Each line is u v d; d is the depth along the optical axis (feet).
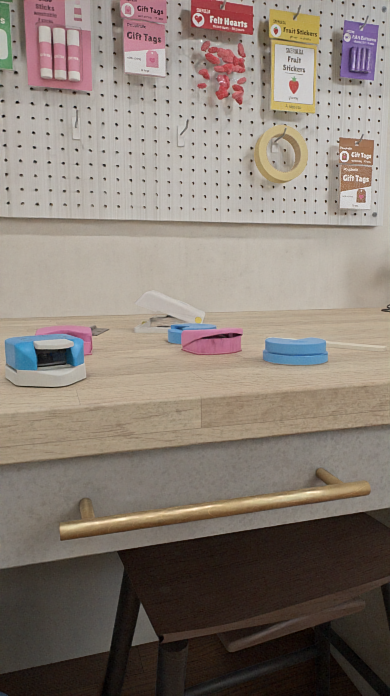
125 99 3.160
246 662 3.616
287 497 1.252
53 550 1.246
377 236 3.890
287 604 1.996
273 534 2.526
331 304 3.859
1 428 1.075
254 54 3.350
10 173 3.033
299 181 3.565
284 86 3.317
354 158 3.539
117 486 1.270
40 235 3.200
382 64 3.621
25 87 2.992
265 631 1.932
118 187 3.221
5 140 3.001
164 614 1.884
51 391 1.238
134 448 1.166
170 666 1.887
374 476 1.491
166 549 2.358
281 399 1.256
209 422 1.210
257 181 3.478
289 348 1.559
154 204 3.301
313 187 3.602
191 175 3.343
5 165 3.019
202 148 3.339
